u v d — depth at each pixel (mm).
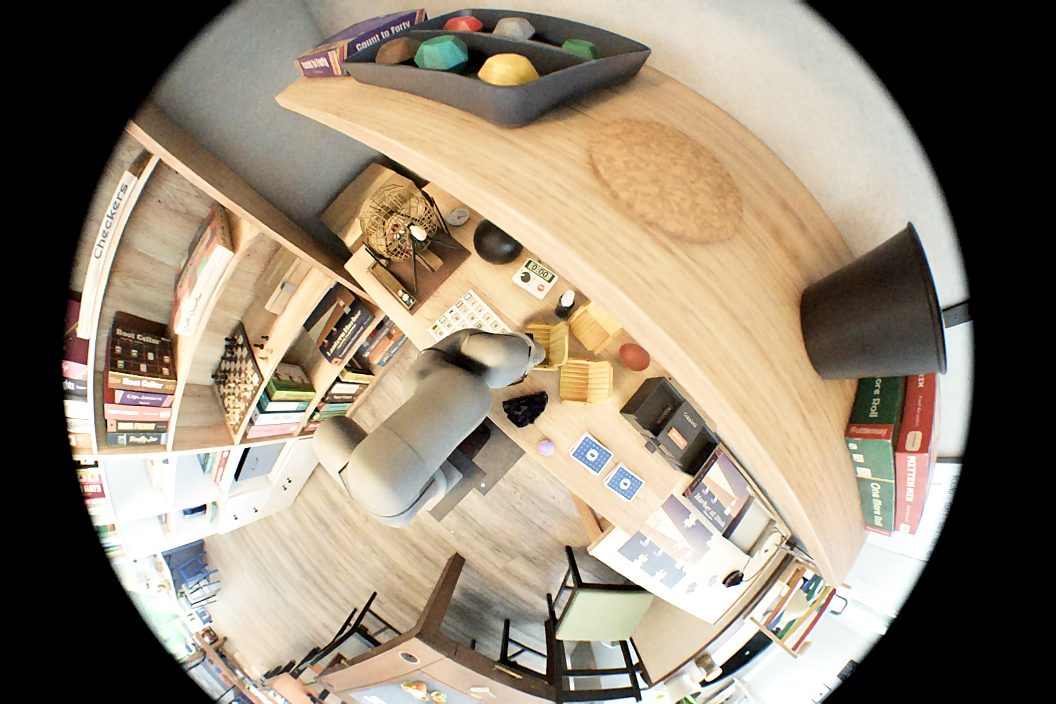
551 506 1396
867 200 60
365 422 1487
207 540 1297
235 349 680
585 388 587
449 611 1292
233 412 647
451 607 1298
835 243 109
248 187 419
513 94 90
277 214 544
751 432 96
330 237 906
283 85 282
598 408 588
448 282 637
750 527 636
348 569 1338
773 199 114
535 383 599
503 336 381
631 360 550
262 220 387
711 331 102
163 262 266
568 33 121
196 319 338
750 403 97
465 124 123
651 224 107
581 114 123
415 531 1387
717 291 105
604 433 579
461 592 1318
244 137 310
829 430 91
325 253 795
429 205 467
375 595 1276
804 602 238
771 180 117
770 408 96
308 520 1392
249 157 374
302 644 1142
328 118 145
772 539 601
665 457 540
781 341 101
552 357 577
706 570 626
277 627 1158
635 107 125
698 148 112
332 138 579
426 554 1363
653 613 950
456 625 1271
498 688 561
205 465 584
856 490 80
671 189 107
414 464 228
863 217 75
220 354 669
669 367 119
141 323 243
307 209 715
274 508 1138
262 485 944
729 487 635
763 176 117
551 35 130
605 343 572
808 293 95
